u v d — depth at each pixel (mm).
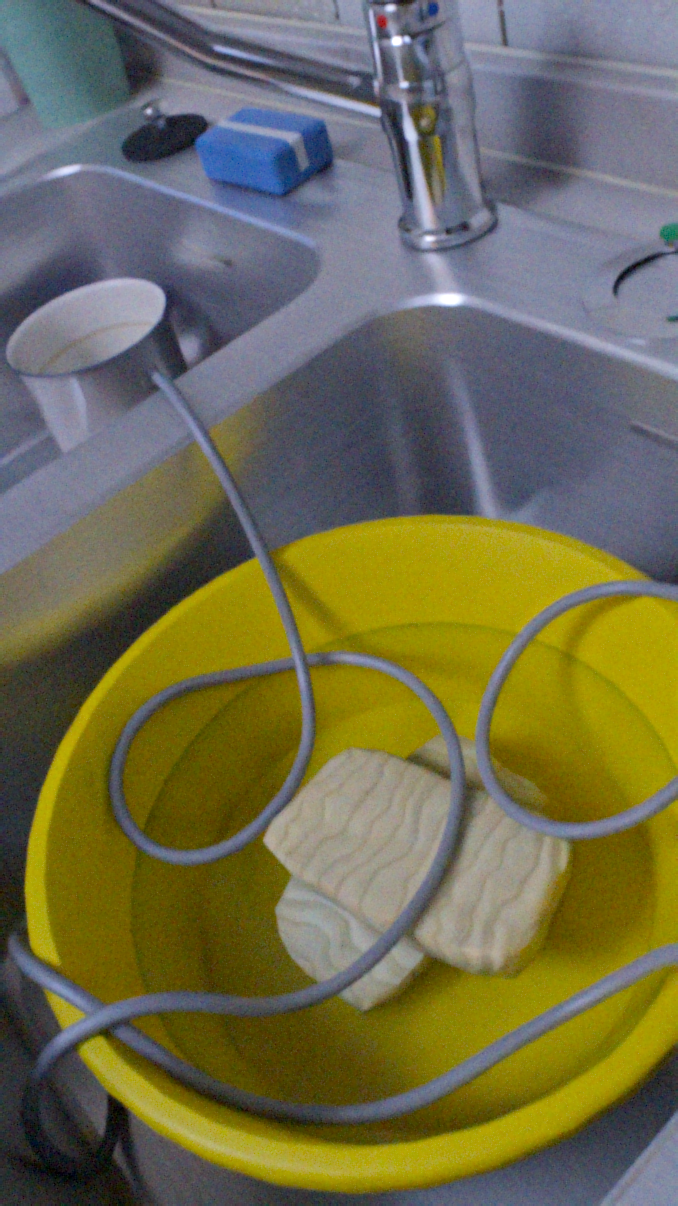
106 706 456
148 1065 351
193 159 710
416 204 531
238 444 497
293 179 629
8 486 802
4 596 451
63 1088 456
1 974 500
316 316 524
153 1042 349
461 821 419
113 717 459
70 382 693
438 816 428
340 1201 400
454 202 526
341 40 660
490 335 504
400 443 562
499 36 580
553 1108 297
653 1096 398
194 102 796
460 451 567
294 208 618
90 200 771
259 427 501
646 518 488
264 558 483
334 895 414
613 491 496
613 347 447
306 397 512
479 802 431
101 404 707
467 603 496
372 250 558
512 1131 296
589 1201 379
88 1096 452
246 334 529
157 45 502
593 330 457
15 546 451
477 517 477
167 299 781
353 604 508
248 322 698
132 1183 423
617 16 514
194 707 493
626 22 512
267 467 514
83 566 470
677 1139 234
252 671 499
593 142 546
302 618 507
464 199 527
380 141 660
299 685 486
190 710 491
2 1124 365
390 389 541
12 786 493
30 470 810
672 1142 234
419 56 476
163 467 476
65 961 372
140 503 476
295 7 701
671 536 482
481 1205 387
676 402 433
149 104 728
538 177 574
